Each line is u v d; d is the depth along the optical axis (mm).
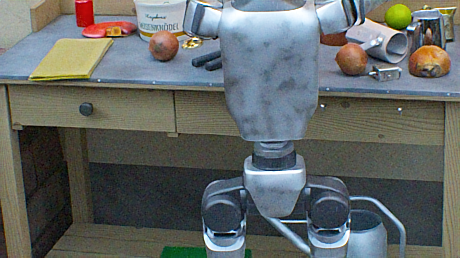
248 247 3539
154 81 2963
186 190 3802
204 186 3782
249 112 2593
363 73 2939
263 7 2518
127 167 3824
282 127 2606
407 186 3619
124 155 3811
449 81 2860
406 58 3033
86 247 3583
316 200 2691
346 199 2708
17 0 3711
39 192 3705
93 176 3865
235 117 2604
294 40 2527
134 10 3500
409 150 3577
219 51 3083
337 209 2694
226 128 3007
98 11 3528
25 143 3598
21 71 3076
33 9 3375
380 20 3335
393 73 2879
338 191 2701
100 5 3520
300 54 2539
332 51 3110
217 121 3006
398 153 3589
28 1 3703
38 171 3673
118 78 2986
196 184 3786
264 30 2522
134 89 3029
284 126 2605
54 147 3791
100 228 3700
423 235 3663
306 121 2604
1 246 3438
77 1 3398
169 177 3801
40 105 3110
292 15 2516
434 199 3613
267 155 2651
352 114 2914
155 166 3799
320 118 2938
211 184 2753
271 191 2661
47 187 3763
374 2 2612
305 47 2535
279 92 2572
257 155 2666
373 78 2902
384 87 2839
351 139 2937
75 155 3669
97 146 3823
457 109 2835
